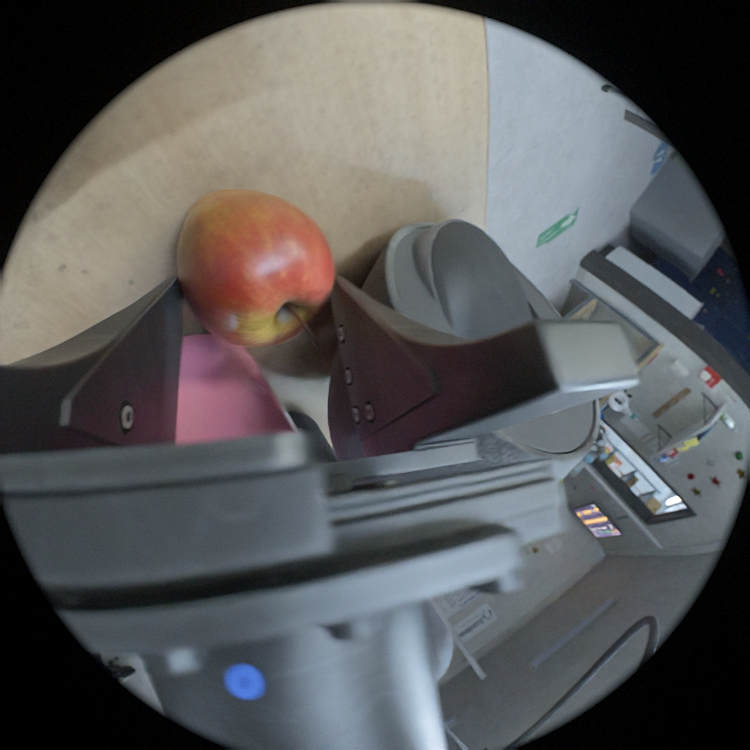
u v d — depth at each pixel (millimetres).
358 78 127
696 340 1806
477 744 2467
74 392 53
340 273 203
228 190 120
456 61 141
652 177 1977
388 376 95
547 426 155
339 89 127
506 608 5087
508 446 135
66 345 66
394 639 51
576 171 1482
